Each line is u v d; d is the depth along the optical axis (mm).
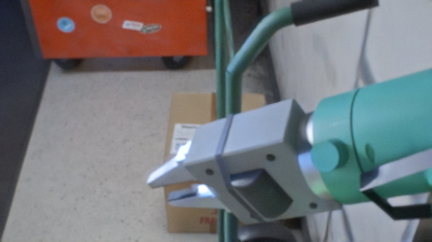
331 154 332
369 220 1199
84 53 2465
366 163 338
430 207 363
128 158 2238
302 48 1866
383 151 330
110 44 2447
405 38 954
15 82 2562
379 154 332
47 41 2407
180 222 1934
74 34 2397
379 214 1130
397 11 986
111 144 2294
